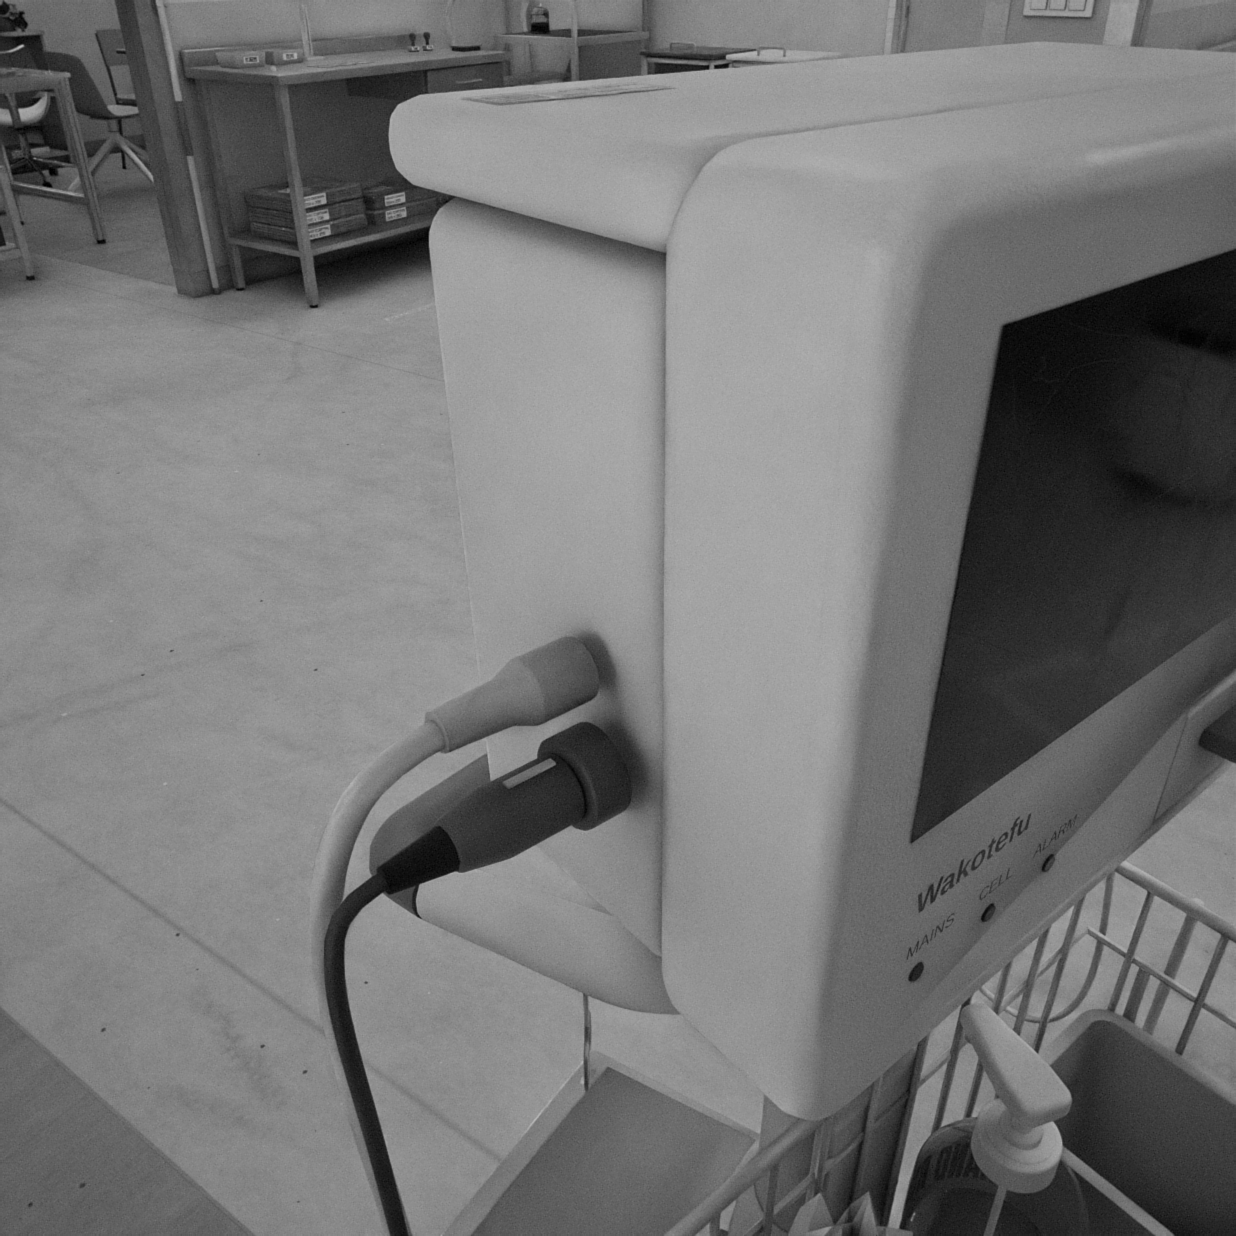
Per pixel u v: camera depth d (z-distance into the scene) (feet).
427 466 10.073
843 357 0.543
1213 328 0.744
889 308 0.520
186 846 5.795
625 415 0.732
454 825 0.807
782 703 0.677
